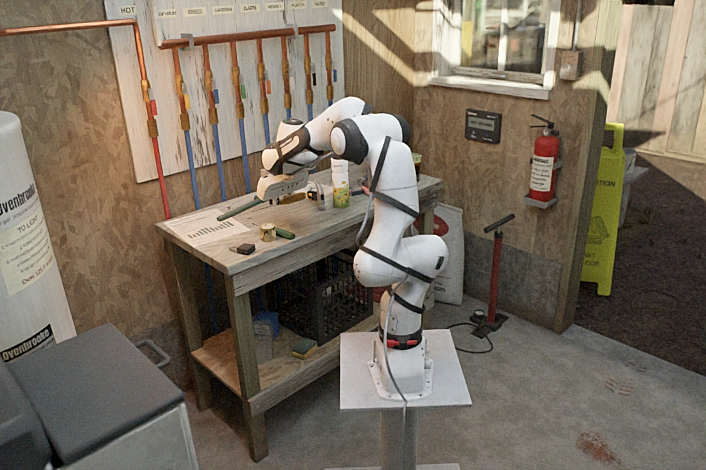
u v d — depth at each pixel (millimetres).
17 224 1349
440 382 1488
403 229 1349
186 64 2040
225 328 2555
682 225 4032
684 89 5264
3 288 1335
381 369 1495
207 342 2305
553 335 2821
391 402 1422
